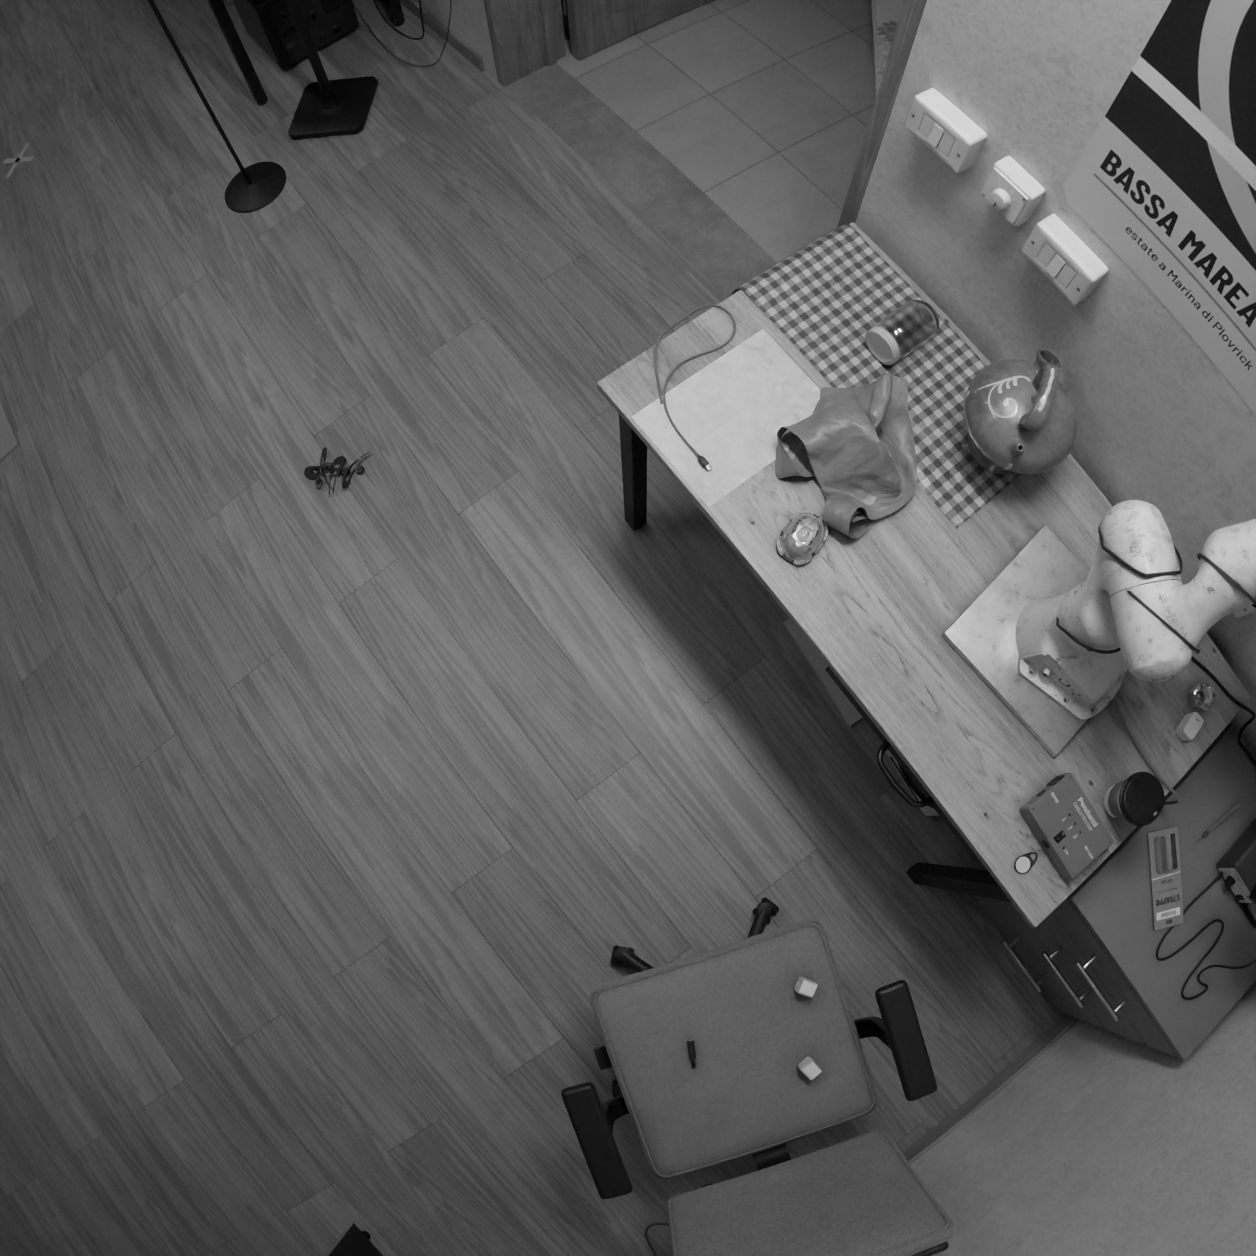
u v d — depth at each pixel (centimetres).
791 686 224.7
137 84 273.0
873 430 147.6
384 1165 198.8
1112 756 145.3
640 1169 199.4
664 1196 197.7
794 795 219.2
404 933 212.0
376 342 244.7
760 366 159.8
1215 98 81.6
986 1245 139.8
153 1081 201.6
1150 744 145.6
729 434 157.0
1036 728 144.9
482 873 215.3
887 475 150.6
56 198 261.5
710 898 214.1
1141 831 152.1
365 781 219.7
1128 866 150.8
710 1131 159.3
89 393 243.2
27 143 269.2
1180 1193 113.0
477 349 243.9
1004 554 152.7
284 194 257.3
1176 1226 106.0
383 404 240.6
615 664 225.8
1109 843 138.0
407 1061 205.1
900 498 154.0
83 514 234.9
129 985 207.3
